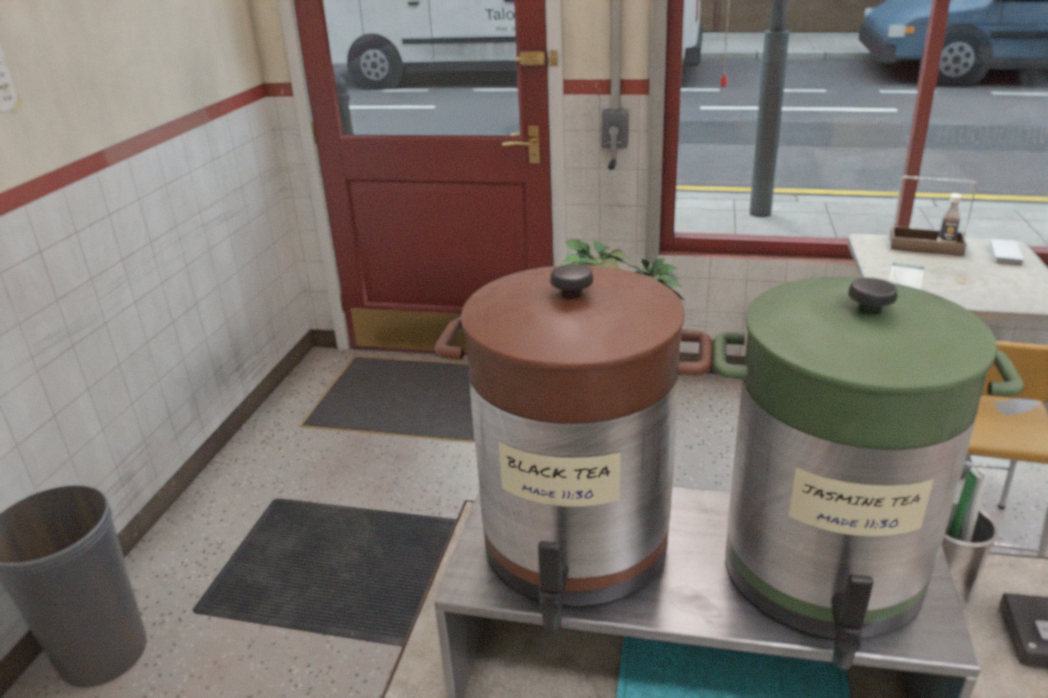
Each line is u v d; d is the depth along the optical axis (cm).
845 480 72.9
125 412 260.9
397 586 247.5
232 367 321.9
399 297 367.7
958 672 79.3
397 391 349.7
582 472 78.9
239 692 215.7
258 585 250.4
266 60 325.5
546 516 82.4
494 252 346.5
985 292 244.4
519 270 348.3
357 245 359.5
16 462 217.8
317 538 268.8
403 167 335.9
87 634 209.0
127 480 263.6
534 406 76.3
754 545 83.7
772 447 77.0
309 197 351.8
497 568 92.1
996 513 264.0
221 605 243.6
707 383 345.0
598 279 85.4
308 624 235.3
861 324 73.8
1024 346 197.7
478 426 84.4
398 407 338.3
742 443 82.6
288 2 310.9
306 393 352.6
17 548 214.0
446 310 365.2
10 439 215.3
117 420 257.3
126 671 222.5
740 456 83.6
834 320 74.8
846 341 71.8
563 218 330.2
